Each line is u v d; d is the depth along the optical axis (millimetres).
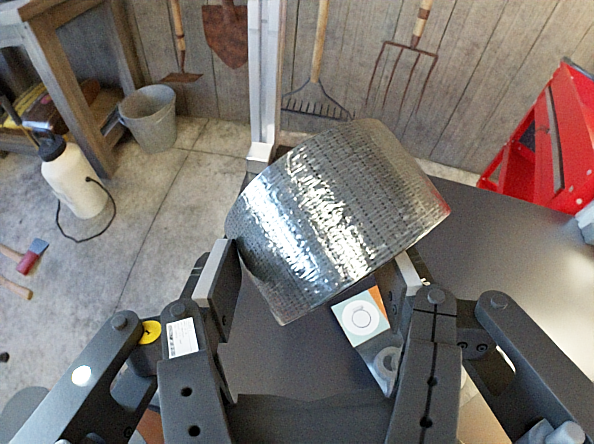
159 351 72
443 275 296
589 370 227
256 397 53
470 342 68
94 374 54
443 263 305
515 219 351
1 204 1081
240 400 53
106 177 1201
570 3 603
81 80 1157
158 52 1146
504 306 63
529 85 912
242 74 1212
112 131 1174
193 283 94
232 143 1388
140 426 515
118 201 1155
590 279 301
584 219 346
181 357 56
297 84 1216
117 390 69
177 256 1043
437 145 1327
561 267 310
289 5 912
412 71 956
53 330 812
